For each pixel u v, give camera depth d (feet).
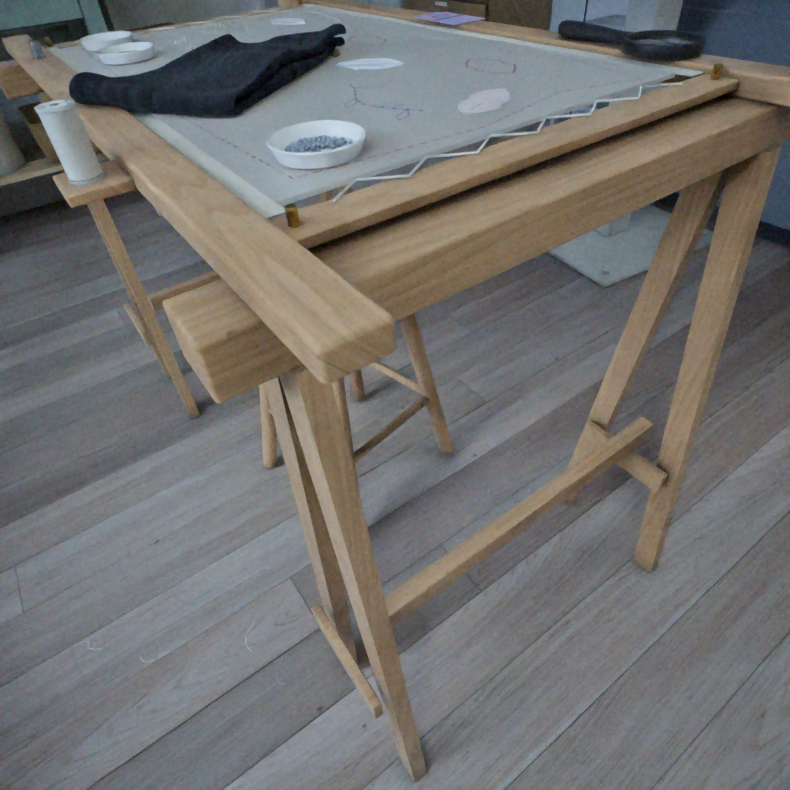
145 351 5.220
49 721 2.863
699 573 3.250
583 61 2.021
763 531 3.429
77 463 4.201
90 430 4.463
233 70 2.095
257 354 1.038
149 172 1.374
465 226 1.224
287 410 1.329
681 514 3.555
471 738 2.692
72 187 1.437
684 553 3.351
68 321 5.688
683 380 2.465
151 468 4.119
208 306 1.043
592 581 3.253
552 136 1.458
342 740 2.718
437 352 4.943
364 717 2.789
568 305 5.364
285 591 3.322
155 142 1.549
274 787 2.591
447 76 1.979
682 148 1.514
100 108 1.857
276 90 1.940
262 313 0.955
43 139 6.472
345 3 3.317
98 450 4.290
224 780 2.624
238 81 1.988
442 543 3.506
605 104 7.343
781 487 3.662
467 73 1.993
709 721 2.687
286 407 1.320
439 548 3.477
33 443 4.391
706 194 2.021
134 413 4.583
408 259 1.138
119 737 2.787
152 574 3.460
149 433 4.396
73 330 5.563
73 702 2.925
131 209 7.732
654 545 3.121
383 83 1.960
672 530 3.472
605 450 2.745
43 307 5.921
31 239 7.201
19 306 5.966
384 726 2.753
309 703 2.853
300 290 0.917
